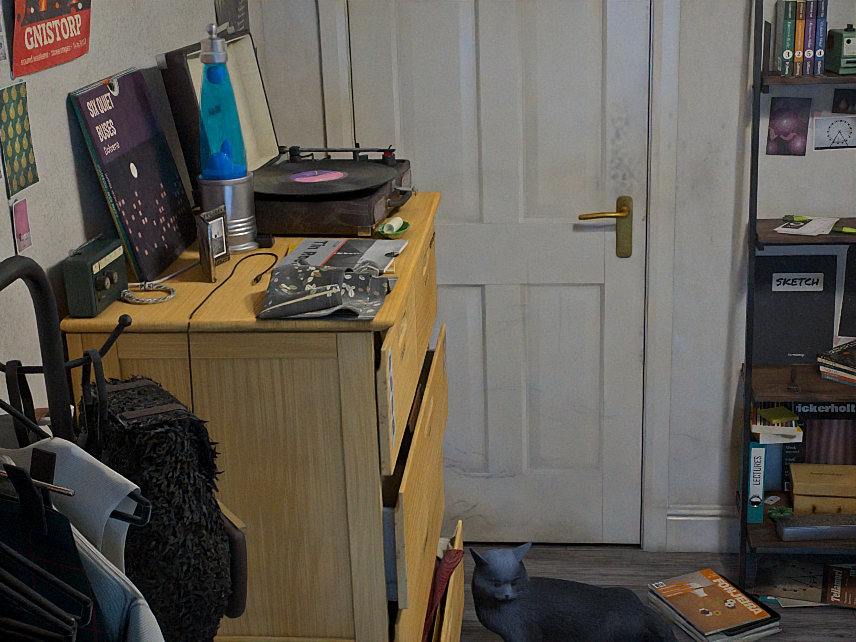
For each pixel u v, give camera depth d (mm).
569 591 2973
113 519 1106
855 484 3307
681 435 3509
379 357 2231
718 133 3235
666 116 3219
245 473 1926
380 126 3319
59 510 1101
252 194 2182
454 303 3458
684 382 3459
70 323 1852
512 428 3556
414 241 2207
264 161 2535
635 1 3155
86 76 2019
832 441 3447
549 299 3428
